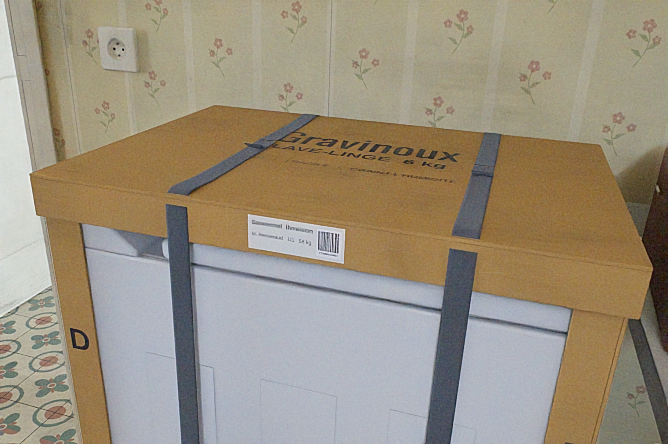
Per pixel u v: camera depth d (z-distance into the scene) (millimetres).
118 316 697
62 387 1875
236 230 588
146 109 1119
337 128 889
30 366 1968
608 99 875
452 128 959
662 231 735
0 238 2178
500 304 547
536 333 546
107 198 623
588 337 524
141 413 746
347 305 596
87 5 1078
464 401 595
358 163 723
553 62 879
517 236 530
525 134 928
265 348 648
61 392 1852
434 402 586
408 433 630
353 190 629
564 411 558
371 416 637
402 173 692
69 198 638
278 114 965
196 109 1087
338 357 622
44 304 2334
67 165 674
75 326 717
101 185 619
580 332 525
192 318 643
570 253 500
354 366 620
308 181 652
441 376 574
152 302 673
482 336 562
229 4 996
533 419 578
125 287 677
